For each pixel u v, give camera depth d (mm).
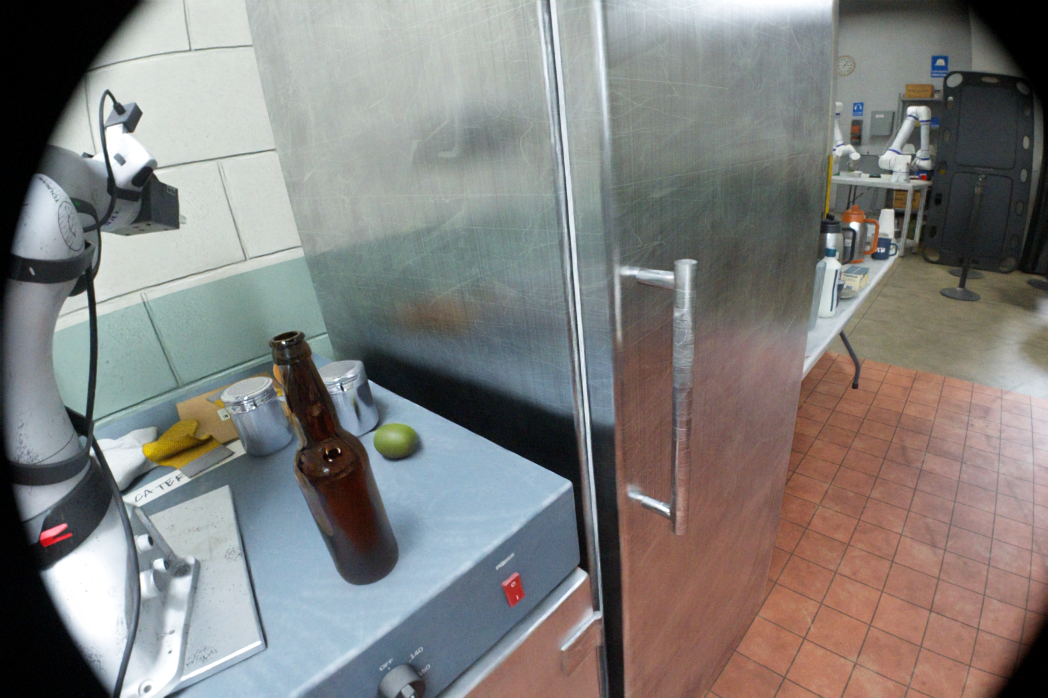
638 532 626
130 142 526
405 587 415
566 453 616
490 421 716
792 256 840
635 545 629
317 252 923
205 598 397
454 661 449
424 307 719
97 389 774
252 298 951
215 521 494
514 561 482
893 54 6321
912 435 2119
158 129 753
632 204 450
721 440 777
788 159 728
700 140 516
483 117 489
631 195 445
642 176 451
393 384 909
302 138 790
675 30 438
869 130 6993
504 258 552
